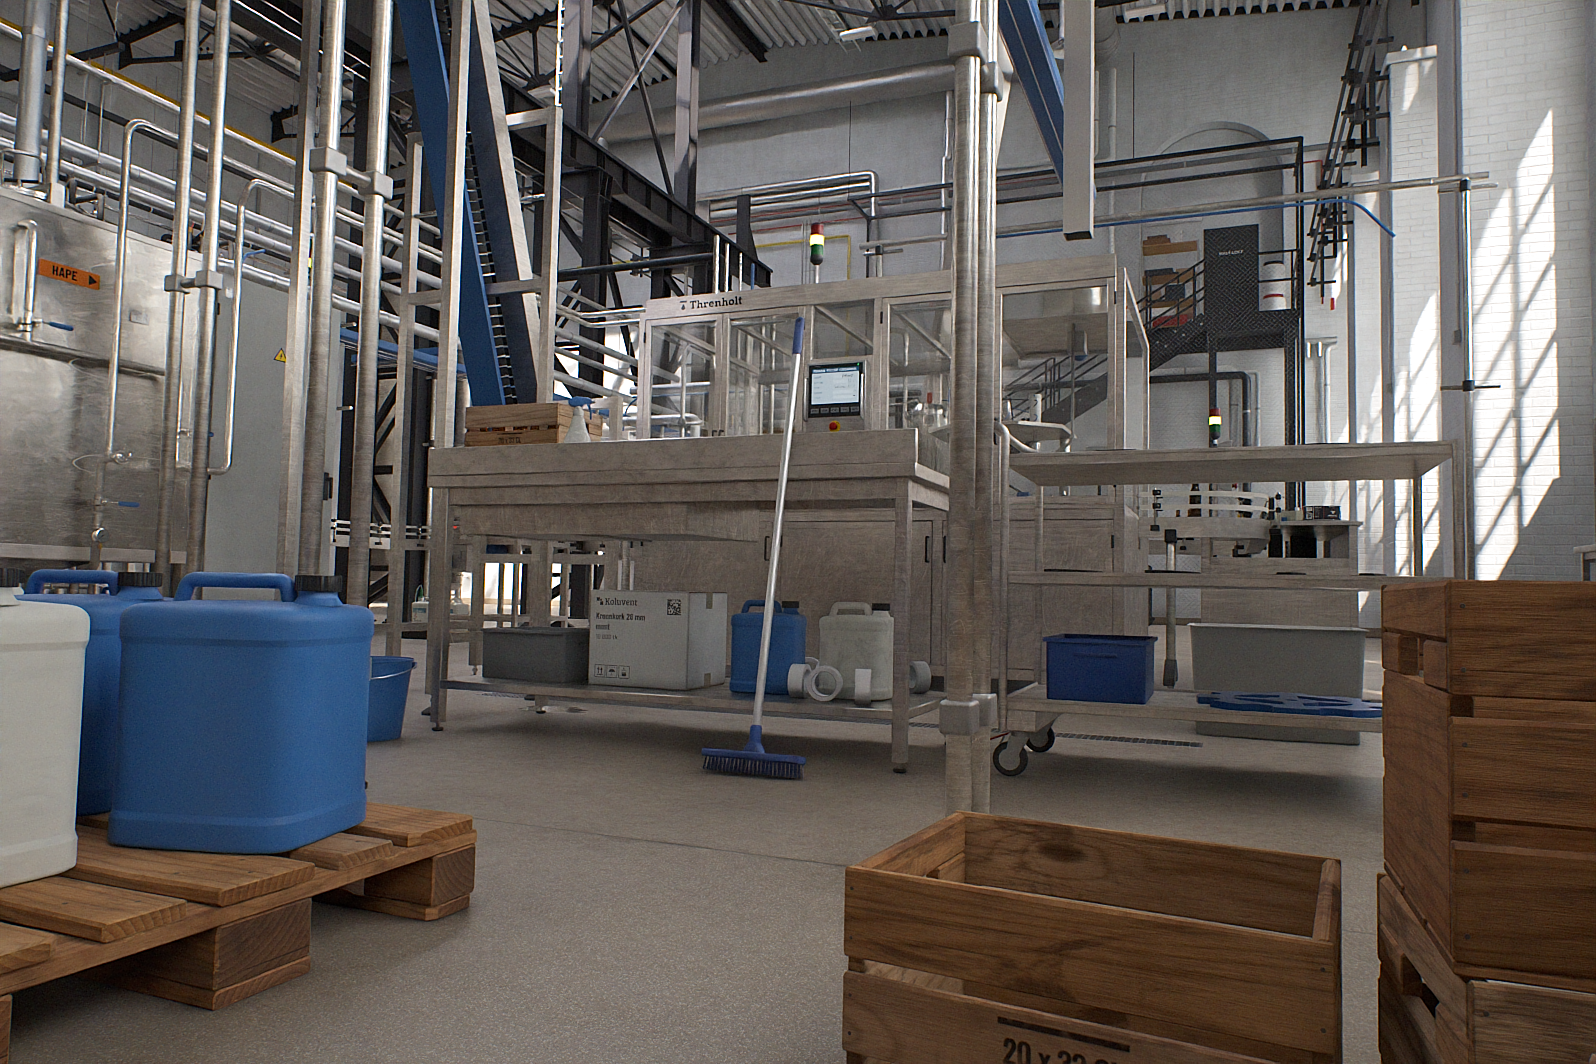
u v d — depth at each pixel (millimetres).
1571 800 687
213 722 1438
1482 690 709
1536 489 8086
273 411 5635
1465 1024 705
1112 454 2894
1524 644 701
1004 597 2976
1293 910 1034
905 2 18963
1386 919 935
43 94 5451
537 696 4212
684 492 3338
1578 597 692
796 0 19786
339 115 2566
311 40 4577
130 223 21817
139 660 1459
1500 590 708
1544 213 8175
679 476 3302
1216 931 801
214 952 1258
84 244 4701
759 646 3420
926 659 5075
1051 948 860
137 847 1443
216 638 1441
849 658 3298
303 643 1463
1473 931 702
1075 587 4826
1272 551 6373
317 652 1492
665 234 20598
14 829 1258
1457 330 8451
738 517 3741
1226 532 5388
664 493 3366
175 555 5103
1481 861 703
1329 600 5563
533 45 22153
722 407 5568
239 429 5440
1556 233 8136
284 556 4443
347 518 13193
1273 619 5661
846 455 3090
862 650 3283
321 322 2518
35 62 5407
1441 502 11606
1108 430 4792
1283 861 1040
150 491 4985
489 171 4882
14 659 1258
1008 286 5016
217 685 1440
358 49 13427
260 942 1314
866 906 940
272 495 5628
